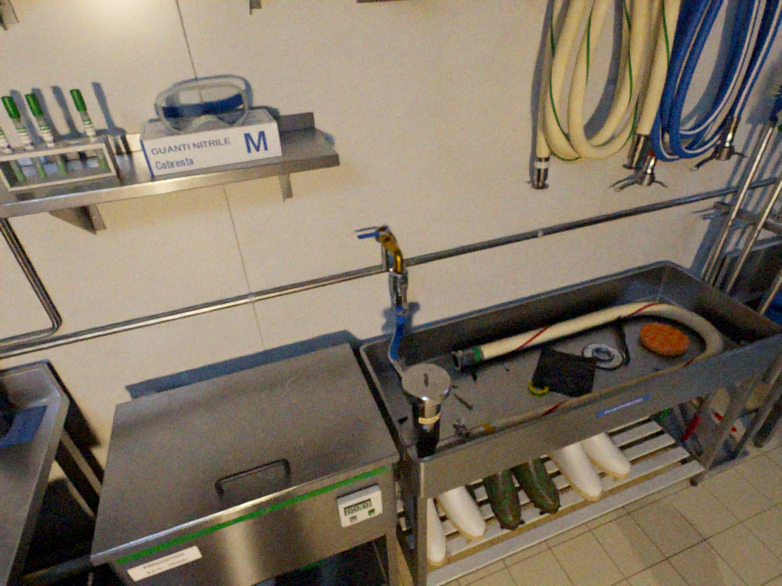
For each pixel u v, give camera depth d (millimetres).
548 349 1574
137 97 929
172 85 939
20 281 1030
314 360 1280
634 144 1206
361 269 1332
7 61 832
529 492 1691
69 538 1473
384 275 1372
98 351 1180
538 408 1306
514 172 1344
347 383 1202
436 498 1705
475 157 1273
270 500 949
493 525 1630
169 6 872
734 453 1888
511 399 1413
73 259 1045
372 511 1063
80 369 1188
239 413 1132
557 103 1106
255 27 938
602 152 1201
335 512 1062
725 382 1430
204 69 944
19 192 796
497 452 1174
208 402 1165
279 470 996
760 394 2247
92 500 1310
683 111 1449
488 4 1074
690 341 1601
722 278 1945
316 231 1220
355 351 1488
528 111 1256
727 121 1340
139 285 1129
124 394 1272
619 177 1498
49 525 1417
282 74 999
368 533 1158
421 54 1080
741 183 1729
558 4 1066
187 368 1300
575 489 1720
